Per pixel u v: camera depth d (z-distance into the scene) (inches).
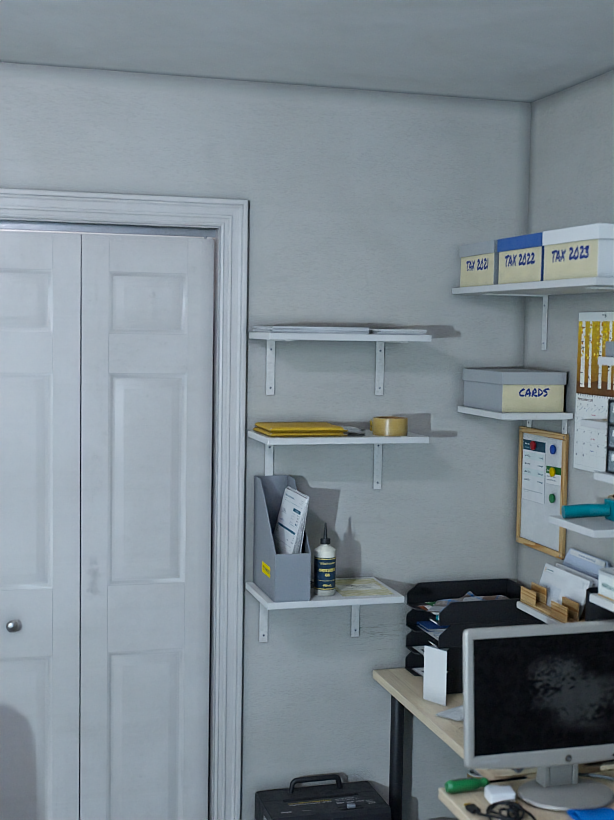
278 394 129.38
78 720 127.09
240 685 129.92
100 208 122.15
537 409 125.45
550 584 123.76
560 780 99.37
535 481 133.71
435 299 133.69
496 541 138.09
